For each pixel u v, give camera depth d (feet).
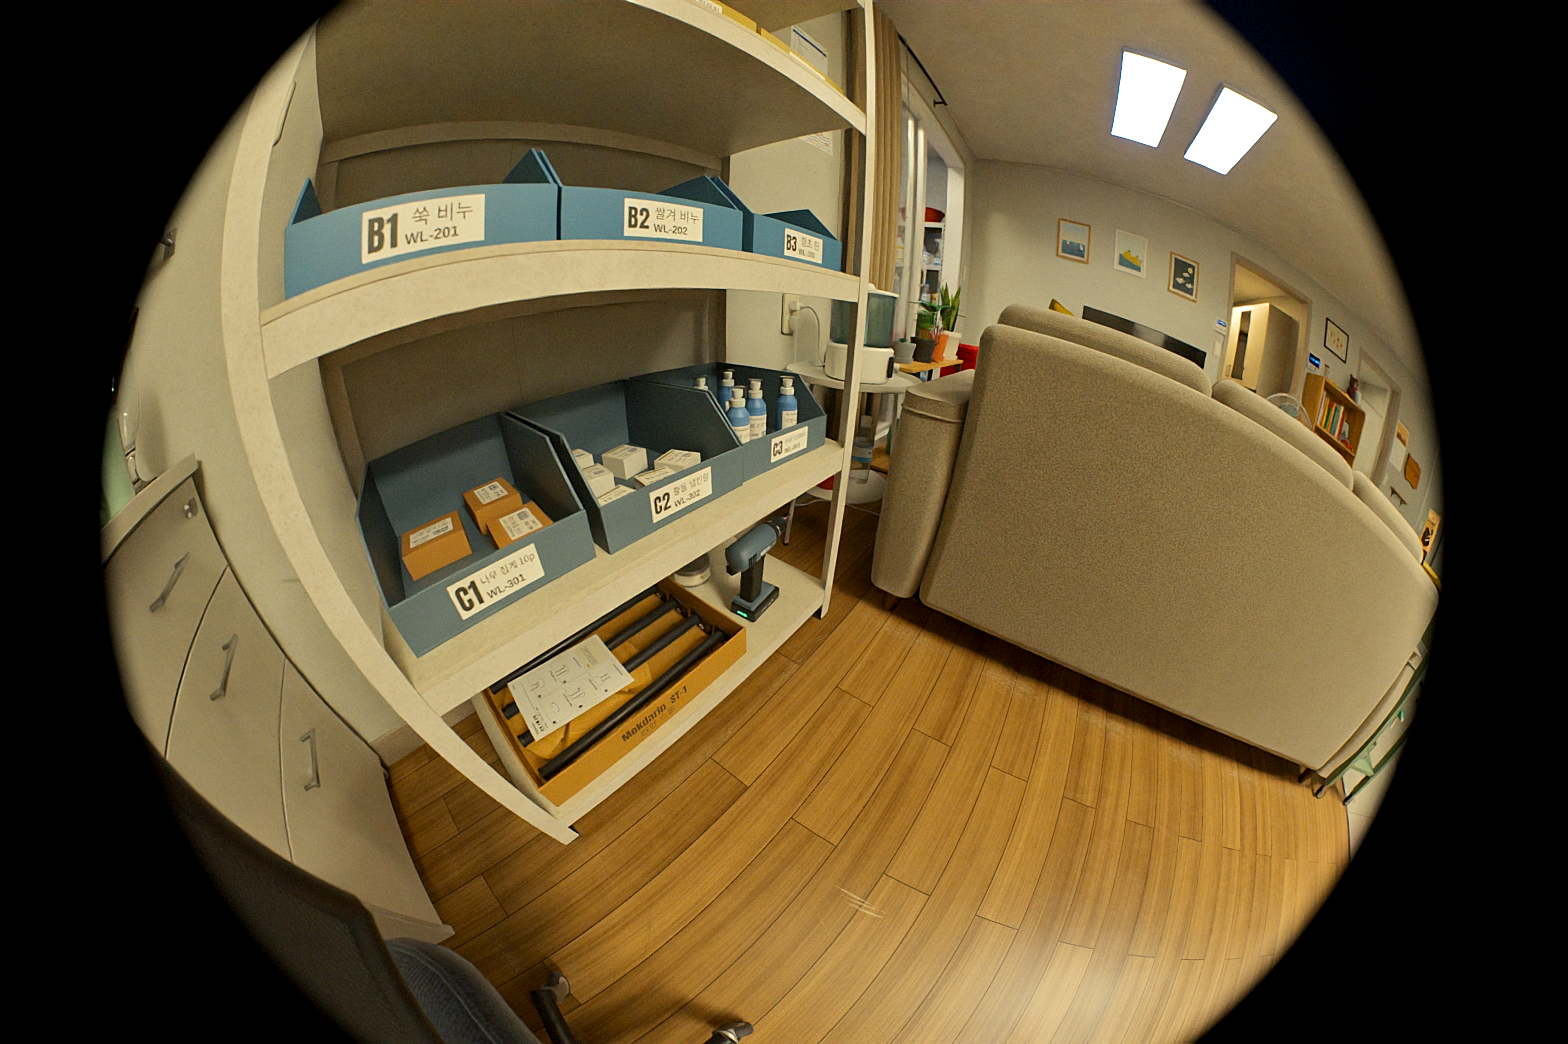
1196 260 3.928
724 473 1.723
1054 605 2.062
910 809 1.735
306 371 0.756
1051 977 0.572
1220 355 4.507
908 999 0.725
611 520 1.293
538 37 0.407
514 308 1.523
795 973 0.931
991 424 1.967
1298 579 0.717
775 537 2.555
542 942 0.862
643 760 1.768
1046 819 1.489
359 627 0.553
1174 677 1.512
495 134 0.909
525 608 1.066
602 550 1.365
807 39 1.796
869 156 1.457
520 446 1.479
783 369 3.683
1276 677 0.835
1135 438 1.420
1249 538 1.004
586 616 1.210
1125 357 1.575
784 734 2.223
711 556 3.314
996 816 1.598
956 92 3.739
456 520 1.254
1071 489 1.776
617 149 1.517
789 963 0.983
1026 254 7.172
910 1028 0.561
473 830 1.298
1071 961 0.606
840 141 2.883
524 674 1.916
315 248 0.255
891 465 2.543
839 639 2.954
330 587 0.476
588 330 2.009
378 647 0.604
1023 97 3.094
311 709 0.830
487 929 0.800
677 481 1.499
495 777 0.988
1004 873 1.264
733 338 3.002
